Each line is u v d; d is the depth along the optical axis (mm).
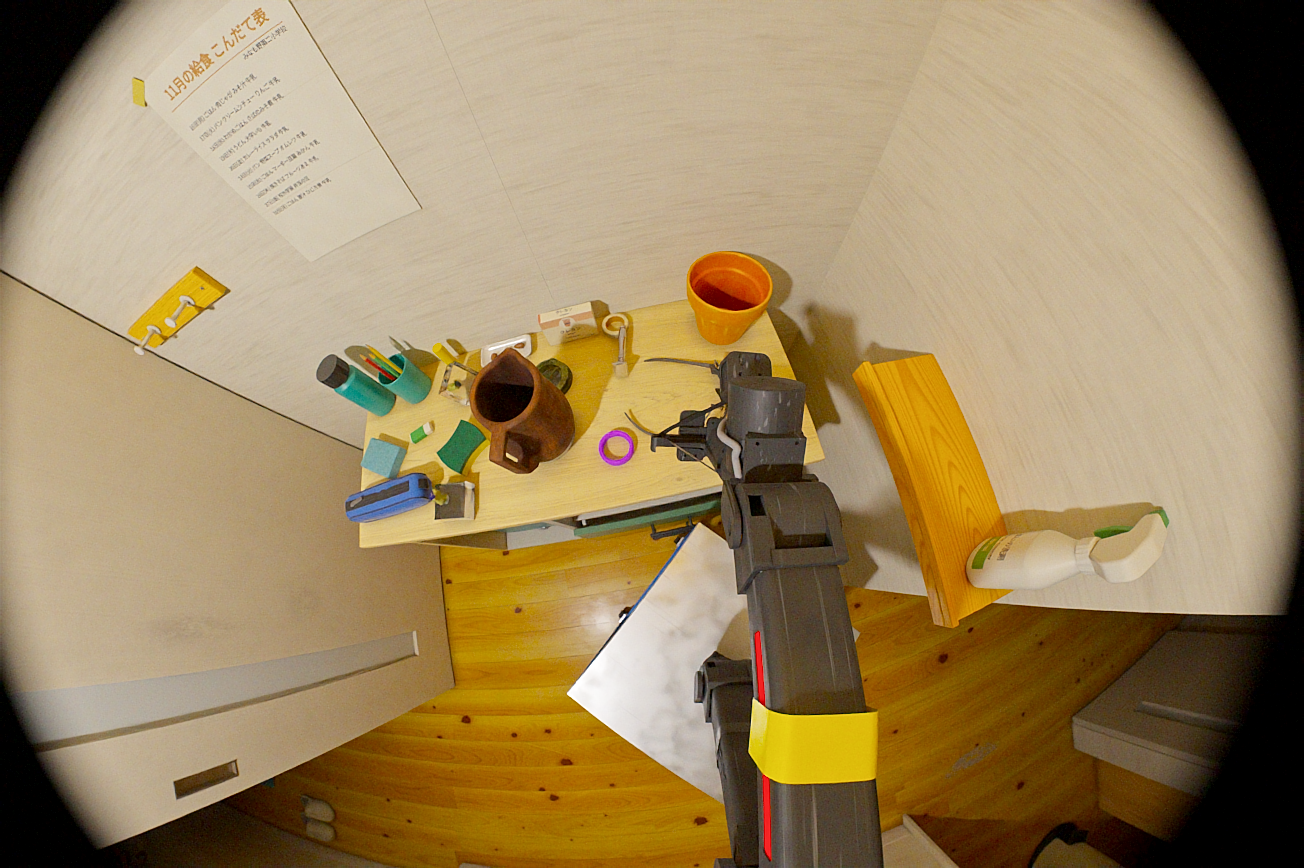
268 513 603
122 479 295
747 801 176
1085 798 557
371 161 291
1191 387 108
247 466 568
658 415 594
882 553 641
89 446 244
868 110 319
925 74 250
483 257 481
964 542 334
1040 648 871
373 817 903
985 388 340
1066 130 144
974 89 206
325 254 377
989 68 178
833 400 757
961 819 695
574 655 1129
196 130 165
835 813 98
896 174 374
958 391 389
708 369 613
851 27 223
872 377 405
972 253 305
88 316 237
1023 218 224
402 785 964
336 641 691
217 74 137
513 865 833
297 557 656
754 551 186
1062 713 744
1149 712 475
